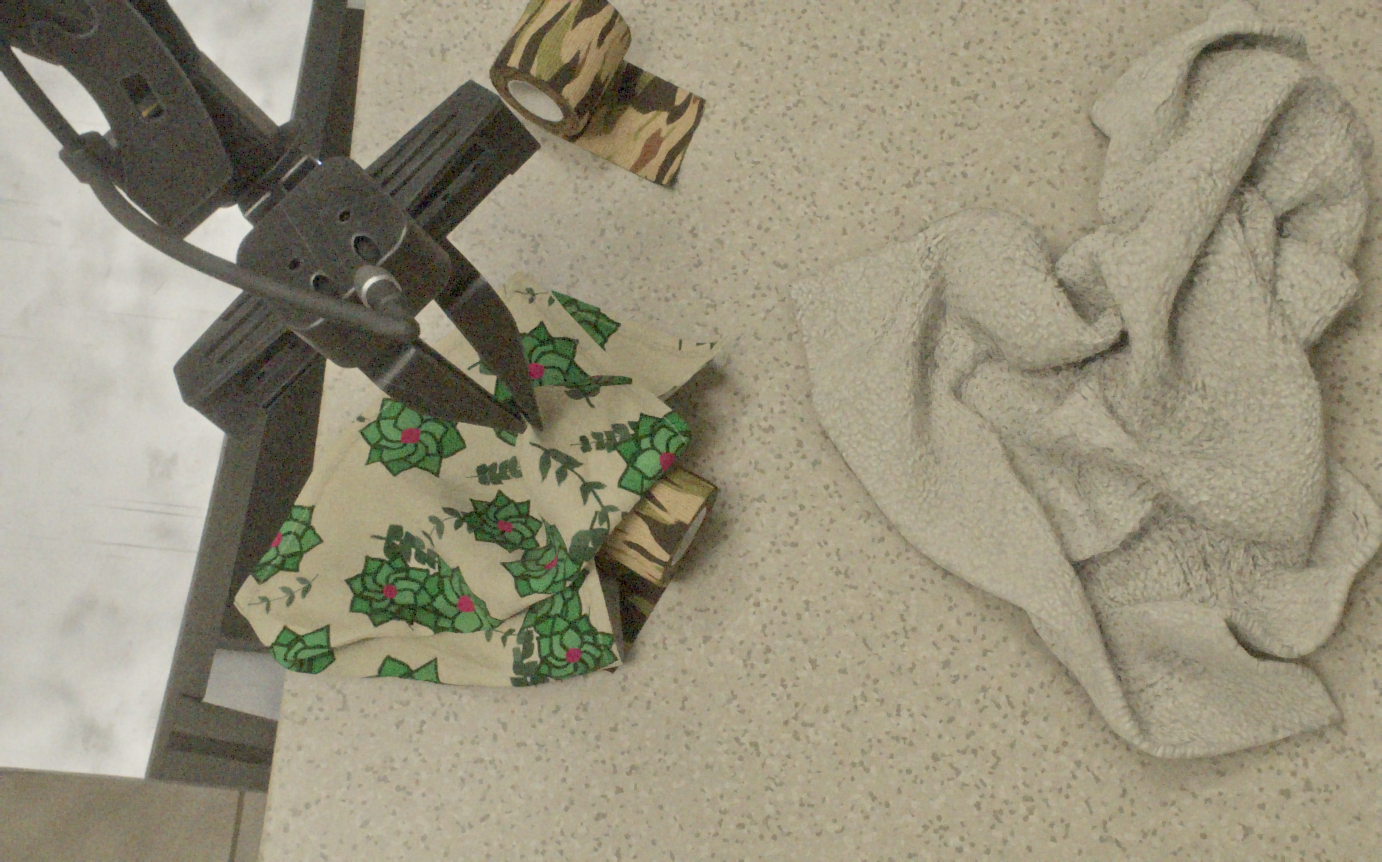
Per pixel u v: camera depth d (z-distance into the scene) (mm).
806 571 617
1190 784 593
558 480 558
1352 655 607
